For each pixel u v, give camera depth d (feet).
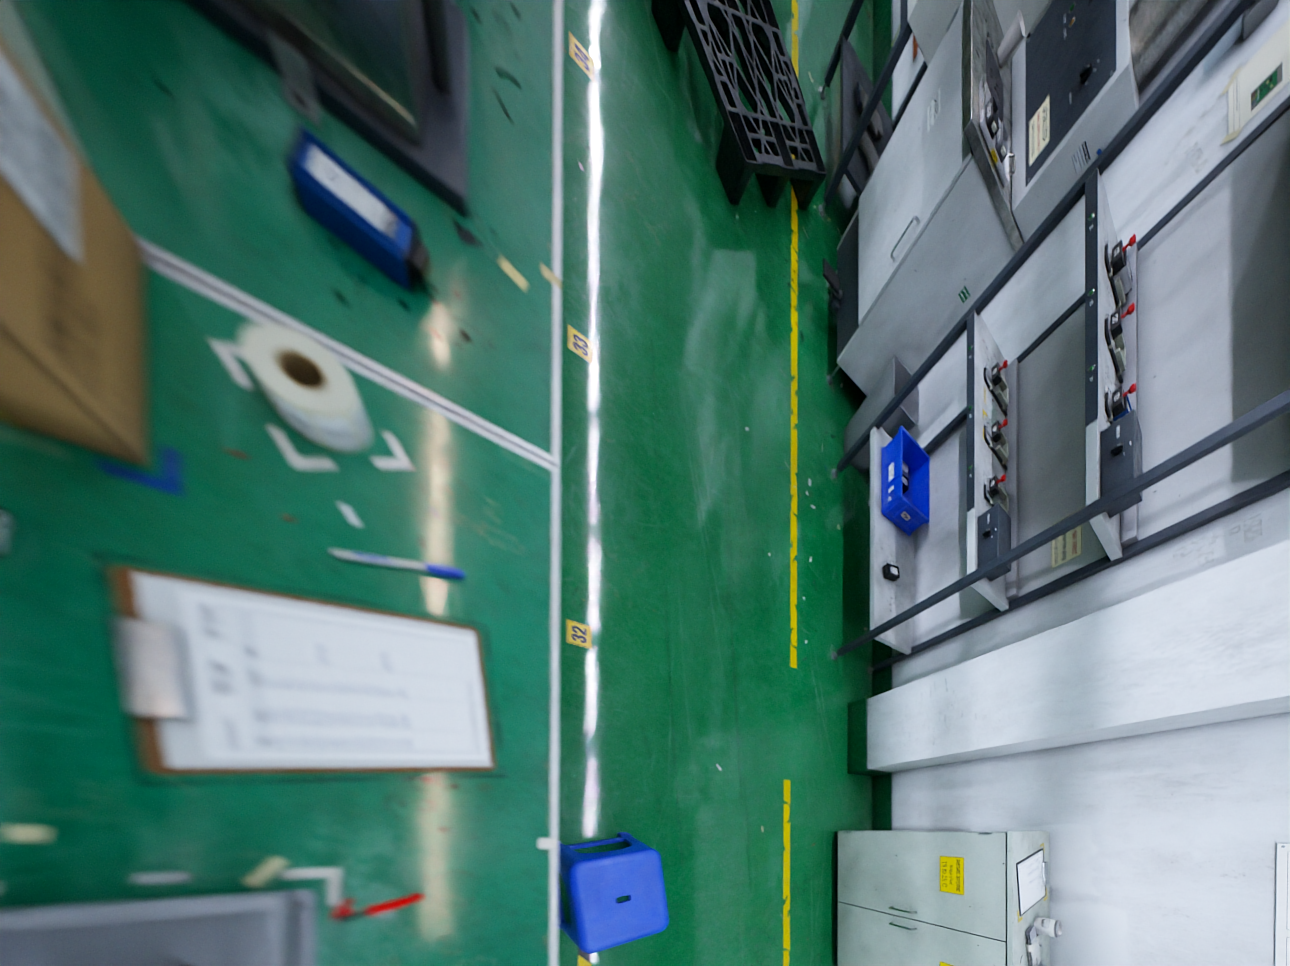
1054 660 4.352
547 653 1.815
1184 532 3.942
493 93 1.691
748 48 5.272
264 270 1.301
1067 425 4.756
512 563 1.731
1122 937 4.396
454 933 1.604
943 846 4.949
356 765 1.422
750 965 5.770
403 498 1.511
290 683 1.325
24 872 1.046
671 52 5.022
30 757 1.052
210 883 1.231
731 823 5.568
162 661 1.152
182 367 1.201
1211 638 3.349
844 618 7.091
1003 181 4.701
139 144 1.156
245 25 1.239
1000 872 4.349
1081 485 4.633
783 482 6.189
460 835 1.616
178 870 1.195
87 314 1.004
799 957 6.383
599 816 4.456
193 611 1.204
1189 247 3.880
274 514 1.313
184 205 1.204
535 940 1.783
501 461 1.706
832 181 6.397
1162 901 4.120
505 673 1.714
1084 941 4.697
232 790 1.258
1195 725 3.873
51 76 1.072
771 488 6.037
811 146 6.058
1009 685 4.759
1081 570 4.615
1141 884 4.262
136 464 1.152
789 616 6.262
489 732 1.670
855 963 6.273
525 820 1.759
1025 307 5.291
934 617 6.462
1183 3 3.750
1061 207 3.923
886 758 6.396
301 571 1.350
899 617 5.623
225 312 1.251
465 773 1.627
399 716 1.492
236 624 1.255
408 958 1.517
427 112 1.507
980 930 4.539
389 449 1.487
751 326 5.805
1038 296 5.156
